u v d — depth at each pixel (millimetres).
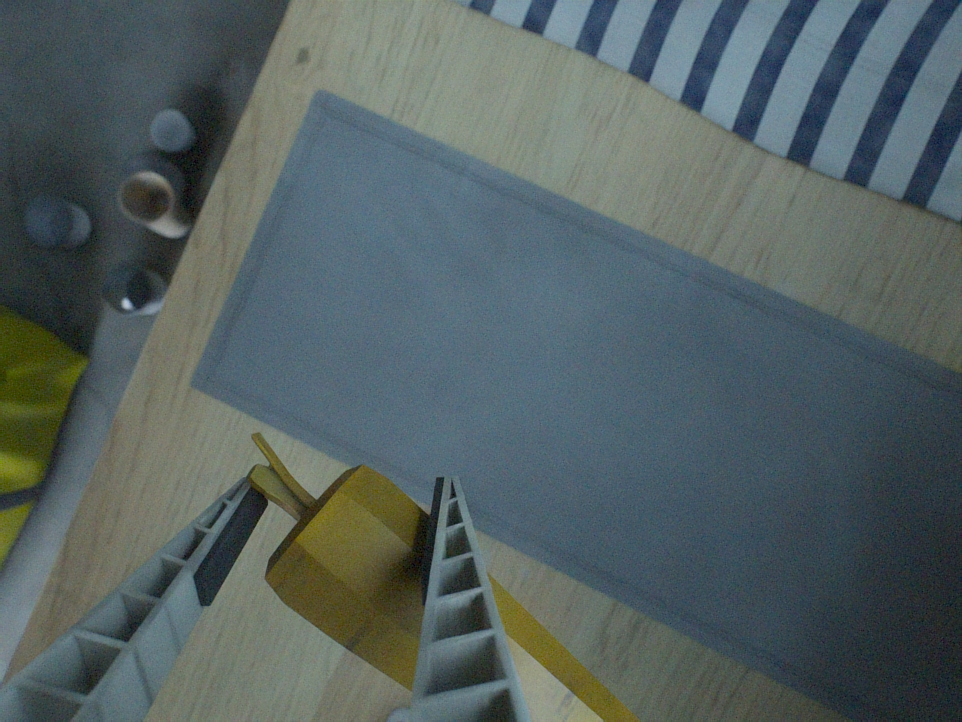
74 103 1212
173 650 104
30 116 1223
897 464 314
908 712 317
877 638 318
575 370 330
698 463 325
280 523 352
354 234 340
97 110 1207
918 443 313
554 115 328
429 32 334
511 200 331
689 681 330
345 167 340
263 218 346
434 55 334
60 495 1242
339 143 340
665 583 328
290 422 348
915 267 311
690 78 318
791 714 324
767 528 322
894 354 313
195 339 354
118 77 1201
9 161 1231
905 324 312
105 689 86
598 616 334
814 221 316
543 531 335
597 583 332
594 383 329
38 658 92
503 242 332
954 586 313
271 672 355
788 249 317
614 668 334
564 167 328
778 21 313
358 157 339
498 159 332
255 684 356
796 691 323
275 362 348
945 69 306
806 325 317
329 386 345
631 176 325
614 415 328
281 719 355
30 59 1219
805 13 312
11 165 1231
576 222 328
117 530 363
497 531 337
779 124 314
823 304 316
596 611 334
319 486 348
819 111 312
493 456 336
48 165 1222
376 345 341
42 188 1225
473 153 333
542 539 335
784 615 322
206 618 358
